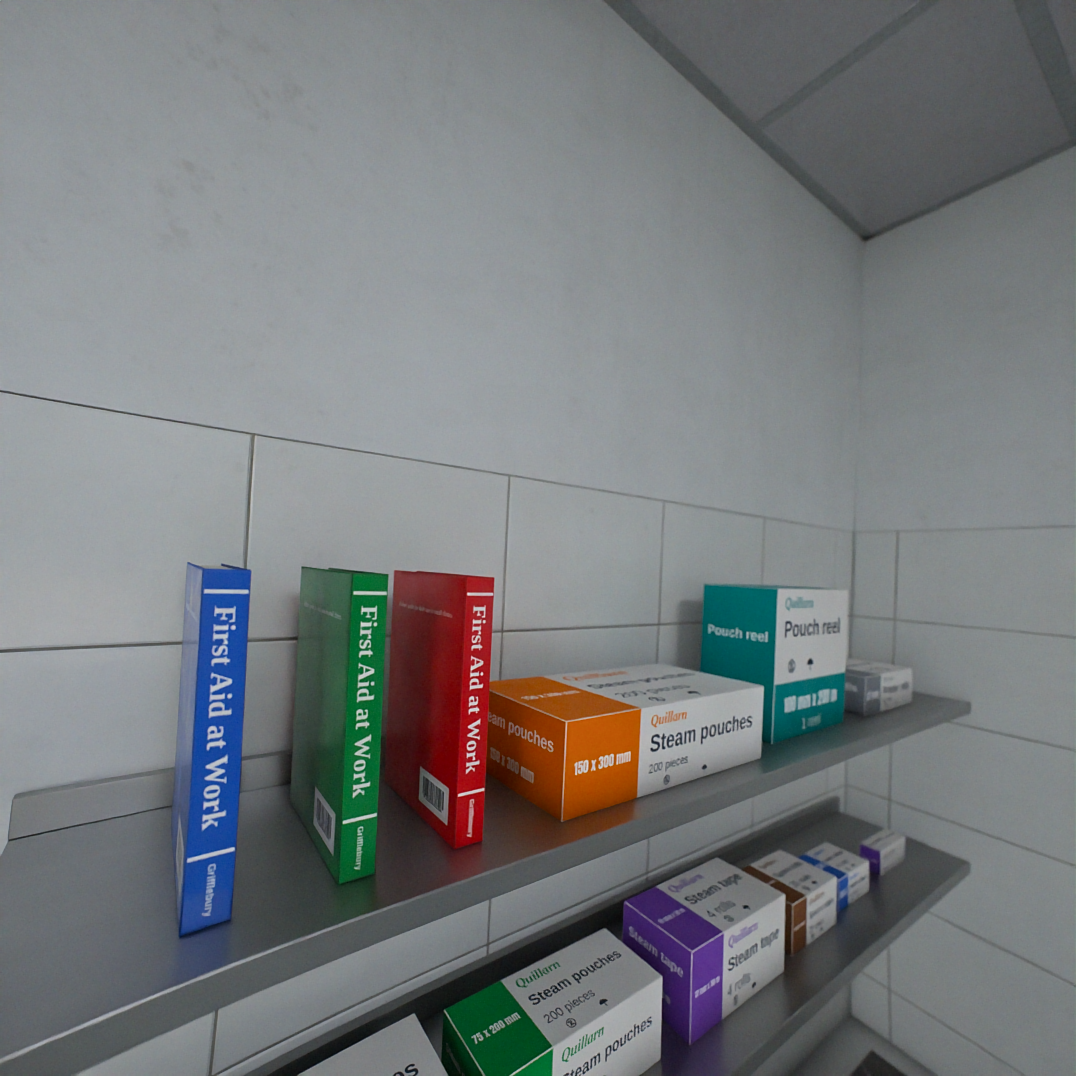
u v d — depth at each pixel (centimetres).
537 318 71.2
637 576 82.9
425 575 48.1
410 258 60.6
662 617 86.4
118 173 45.4
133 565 45.9
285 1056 53.0
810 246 113.4
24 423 42.0
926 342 117.1
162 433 47.1
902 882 93.6
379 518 58.8
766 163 103.1
